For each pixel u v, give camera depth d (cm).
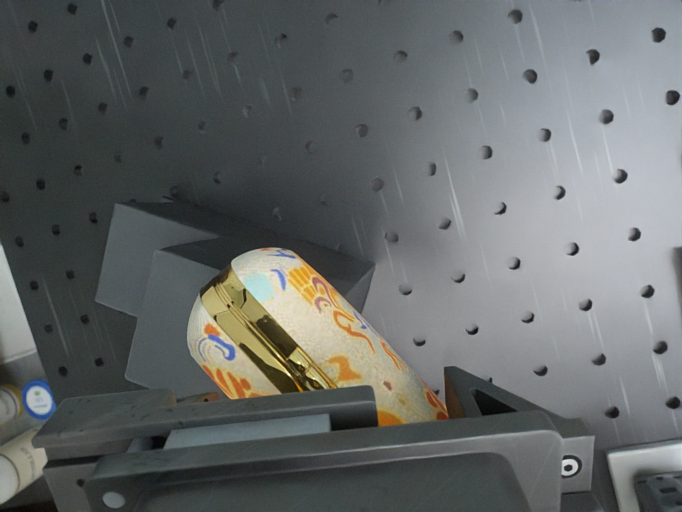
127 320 56.0
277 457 10.9
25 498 130.7
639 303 44.7
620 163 43.5
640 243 44.0
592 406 46.8
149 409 13.2
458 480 10.2
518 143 45.0
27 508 142.3
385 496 10.1
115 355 56.9
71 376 58.6
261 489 10.6
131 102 52.2
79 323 57.3
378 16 46.0
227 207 51.6
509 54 44.1
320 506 10.0
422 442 10.9
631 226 44.0
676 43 41.4
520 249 46.2
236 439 12.0
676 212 43.1
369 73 46.8
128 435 12.7
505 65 44.3
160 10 50.2
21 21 53.6
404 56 47.1
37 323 58.6
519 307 46.9
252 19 48.4
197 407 13.0
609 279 45.0
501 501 9.6
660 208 43.3
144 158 52.8
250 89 49.4
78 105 53.6
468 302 47.9
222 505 10.3
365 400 12.5
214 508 10.3
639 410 46.0
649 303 44.6
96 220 56.2
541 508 11.5
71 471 13.1
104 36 51.9
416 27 45.4
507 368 47.9
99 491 11.1
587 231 44.8
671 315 44.3
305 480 10.7
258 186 50.6
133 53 51.5
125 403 13.6
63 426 12.9
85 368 58.0
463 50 44.9
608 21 42.2
